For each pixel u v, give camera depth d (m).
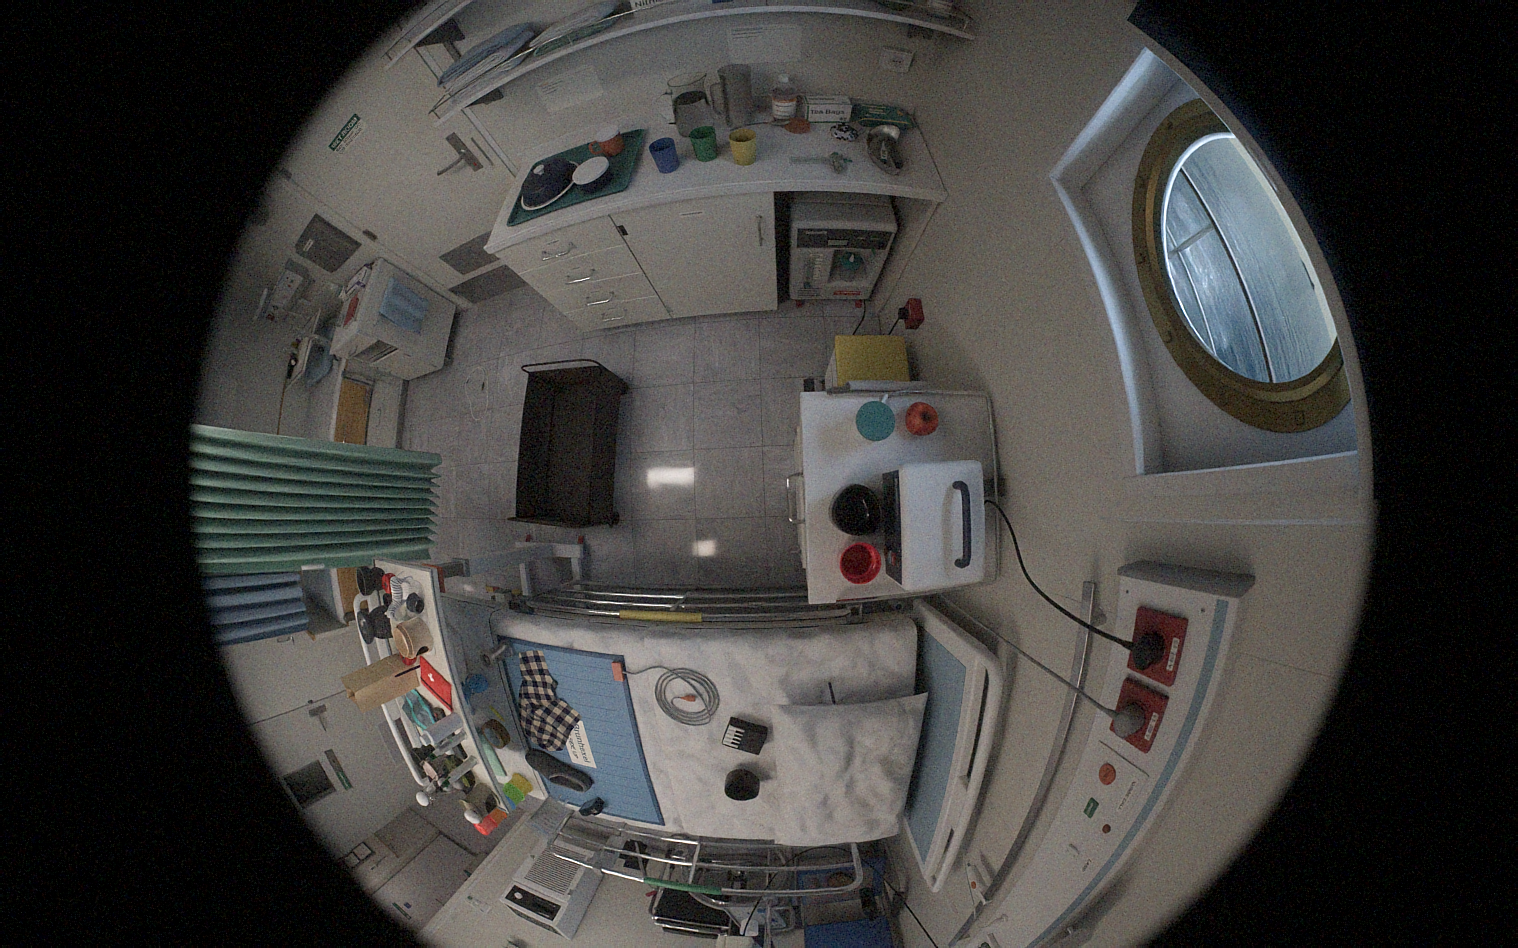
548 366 1.624
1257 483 0.148
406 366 1.349
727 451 1.596
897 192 0.793
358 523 0.733
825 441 0.773
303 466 0.442
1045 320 0.535
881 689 0.893
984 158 0.560
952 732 0.696
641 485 1.585
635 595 1.222
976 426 0.776
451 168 0.649
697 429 1.602
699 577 1.560
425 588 0.636
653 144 0.698
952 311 0.915
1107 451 0.421
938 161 0.769
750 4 0.324
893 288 1.383
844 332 1.633
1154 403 0.368
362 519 0.773
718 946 0.446
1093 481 0.456
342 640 0.935
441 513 1.571
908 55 0.535
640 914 0.833
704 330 1.633
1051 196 0.408
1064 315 0.479
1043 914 0.165
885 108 0.751
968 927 0.328
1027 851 0.367
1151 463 0.362
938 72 0.556
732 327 1.634
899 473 0.631
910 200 0.996
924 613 0.970
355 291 0.802
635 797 0.856
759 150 0.788
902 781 0.737
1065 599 0.511
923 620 0.975
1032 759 0.492
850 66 0.634
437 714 0.588
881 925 0.764
